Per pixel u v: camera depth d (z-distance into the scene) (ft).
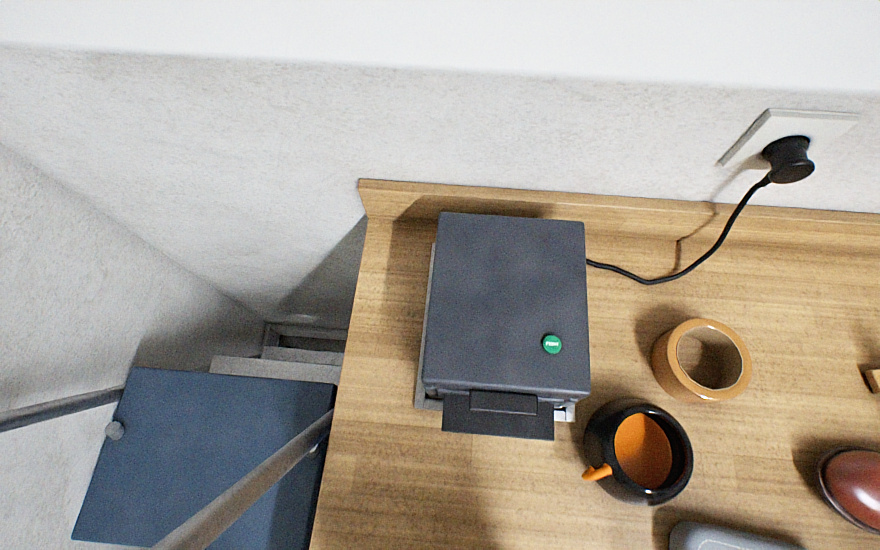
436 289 1.522
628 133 1.504
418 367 1.832
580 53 0.252
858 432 1.720
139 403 2.337
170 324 3.070
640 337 1.874
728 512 1.617
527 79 1.325
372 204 1.974
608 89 1.334
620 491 1.512
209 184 2.059
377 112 1.513
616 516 1.614
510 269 1.550
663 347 1.732
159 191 2.162
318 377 3.141
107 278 2.499
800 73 0.252
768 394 1.778
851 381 1.796
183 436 2.271
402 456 1.699
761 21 0.225
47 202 2.110
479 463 1.687
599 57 0.253
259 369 3.164
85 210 2.322
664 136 1.502
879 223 1.783
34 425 2.130
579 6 0.226
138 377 2.390
